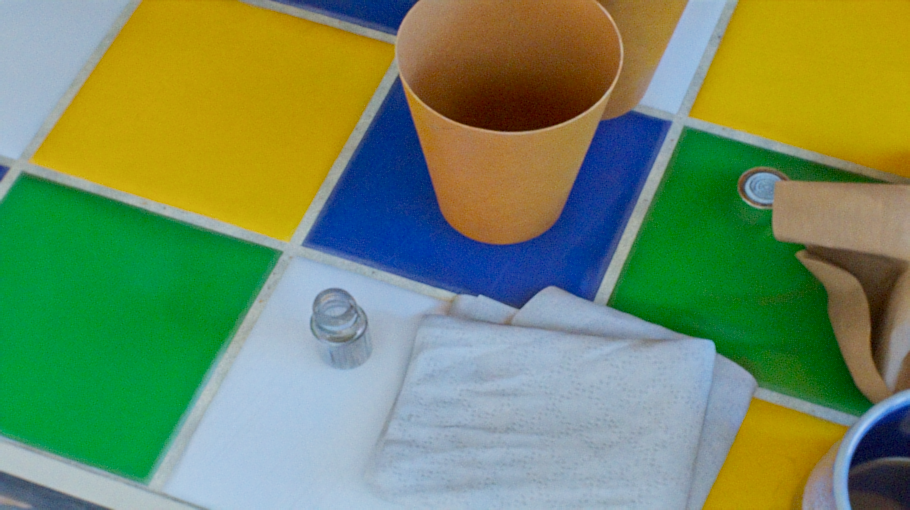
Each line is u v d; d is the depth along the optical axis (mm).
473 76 579
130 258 608
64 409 573
